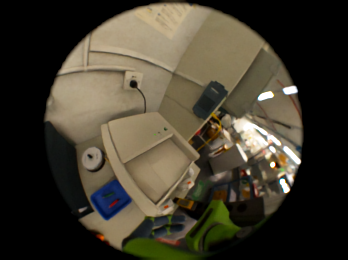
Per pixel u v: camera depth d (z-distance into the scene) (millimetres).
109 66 108
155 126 286
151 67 240
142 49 139
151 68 245
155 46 153
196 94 328
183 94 376
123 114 340
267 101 1081
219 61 176
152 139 234
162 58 226
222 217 124
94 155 172
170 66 296
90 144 201
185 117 426
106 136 155
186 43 190
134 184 121
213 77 235
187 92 355
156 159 237
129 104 326
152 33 91
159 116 356
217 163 1318
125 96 272
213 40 121
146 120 285
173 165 250
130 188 109
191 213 375
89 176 122
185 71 304
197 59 231
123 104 296
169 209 156
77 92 73
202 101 296
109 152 135
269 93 511
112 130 176
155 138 243
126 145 173
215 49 149
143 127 251
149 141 223
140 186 150
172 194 255
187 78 309
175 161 266
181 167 258
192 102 361
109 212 80
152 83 328
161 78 337
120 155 146
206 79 260
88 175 121
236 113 266
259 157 1415
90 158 154
